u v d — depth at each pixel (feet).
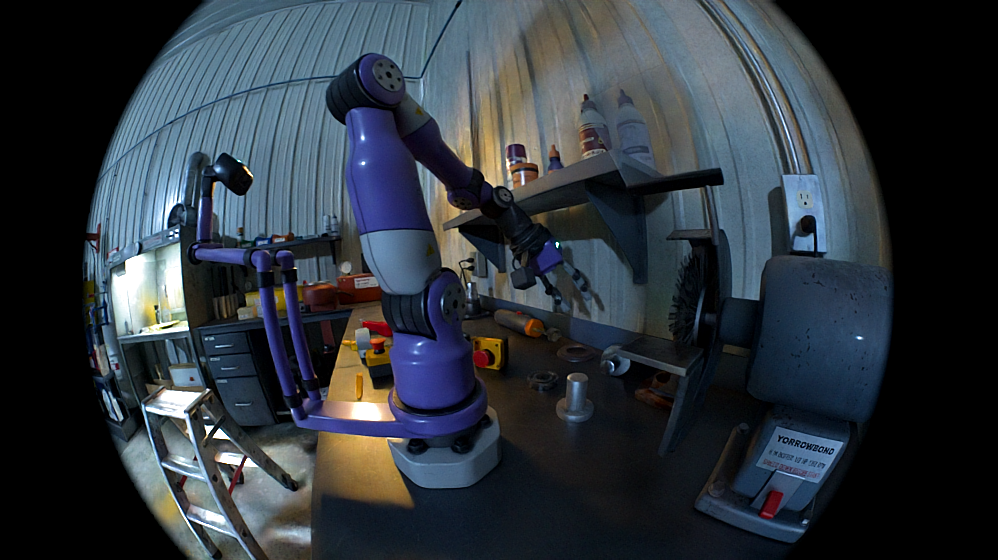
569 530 0.488
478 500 0.661
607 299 2.016
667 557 0.256
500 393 1.434
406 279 0.686
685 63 0.843
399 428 0.743
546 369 1.706
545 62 2.040
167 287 2.837
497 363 1.759
